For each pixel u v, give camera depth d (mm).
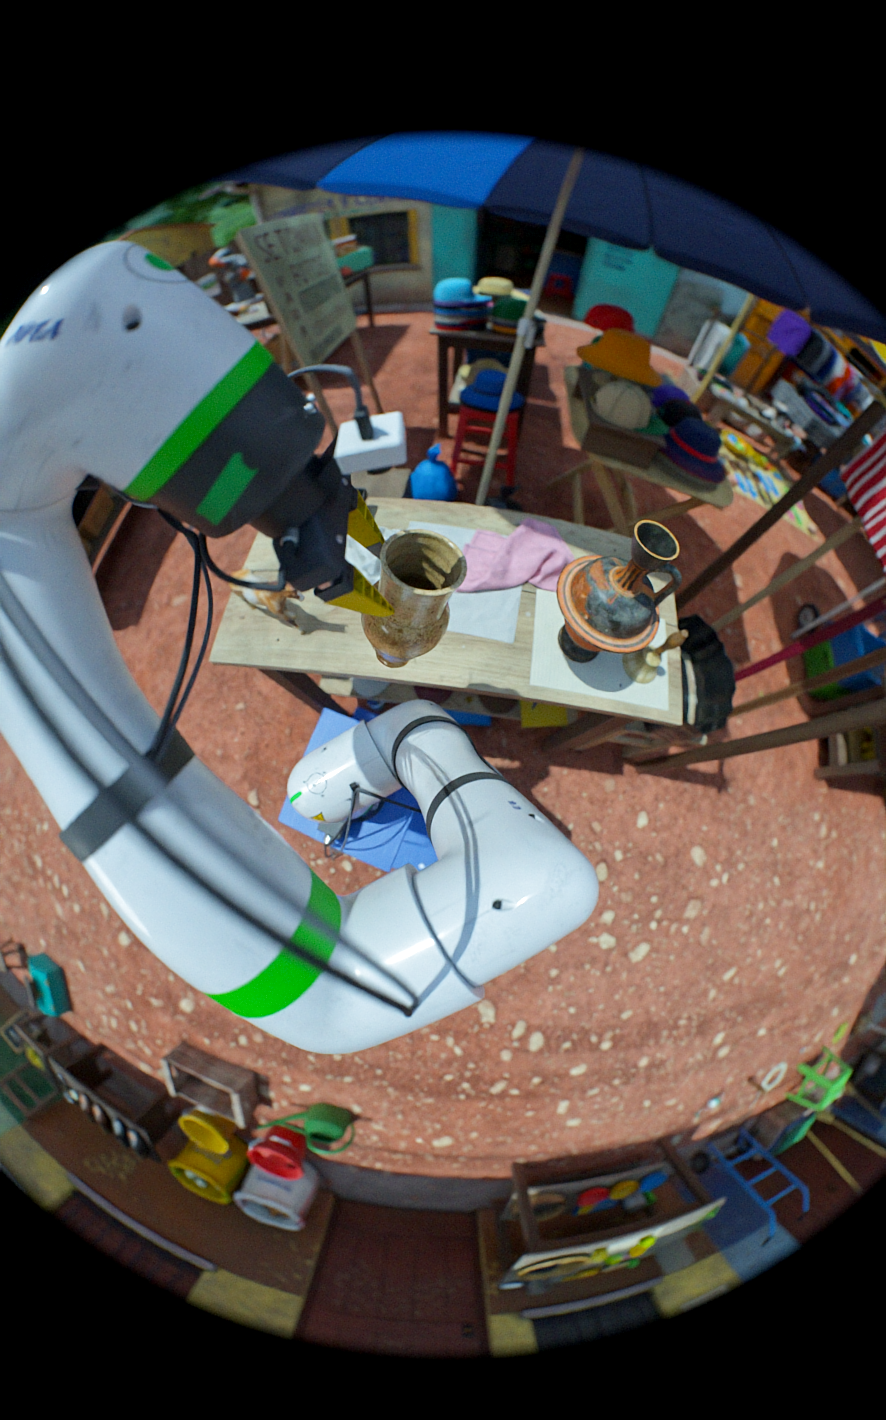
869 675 1048
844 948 1254
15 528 69
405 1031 212
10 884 1266
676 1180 918
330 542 192
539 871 226
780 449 1698
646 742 1205
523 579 674
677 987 1283
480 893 227
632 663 645
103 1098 772
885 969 1175
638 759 1439
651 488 1697
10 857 1298
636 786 1427
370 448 146
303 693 988
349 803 581
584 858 241
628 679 659
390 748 539
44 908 1266
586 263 1331
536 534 700
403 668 657
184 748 174
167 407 73
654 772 1435
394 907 227
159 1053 1167
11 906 1237
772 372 1847
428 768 412
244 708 1461
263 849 190
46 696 102
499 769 1427
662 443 721
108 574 1600
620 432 733
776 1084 1100
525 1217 682
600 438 792
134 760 58
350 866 1367
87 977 1214
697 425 689
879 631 1636
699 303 1282
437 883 243
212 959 149
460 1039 1259
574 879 225
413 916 219
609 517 1641
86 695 53
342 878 1365
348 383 1859
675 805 1417
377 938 215
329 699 1207
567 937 1334
